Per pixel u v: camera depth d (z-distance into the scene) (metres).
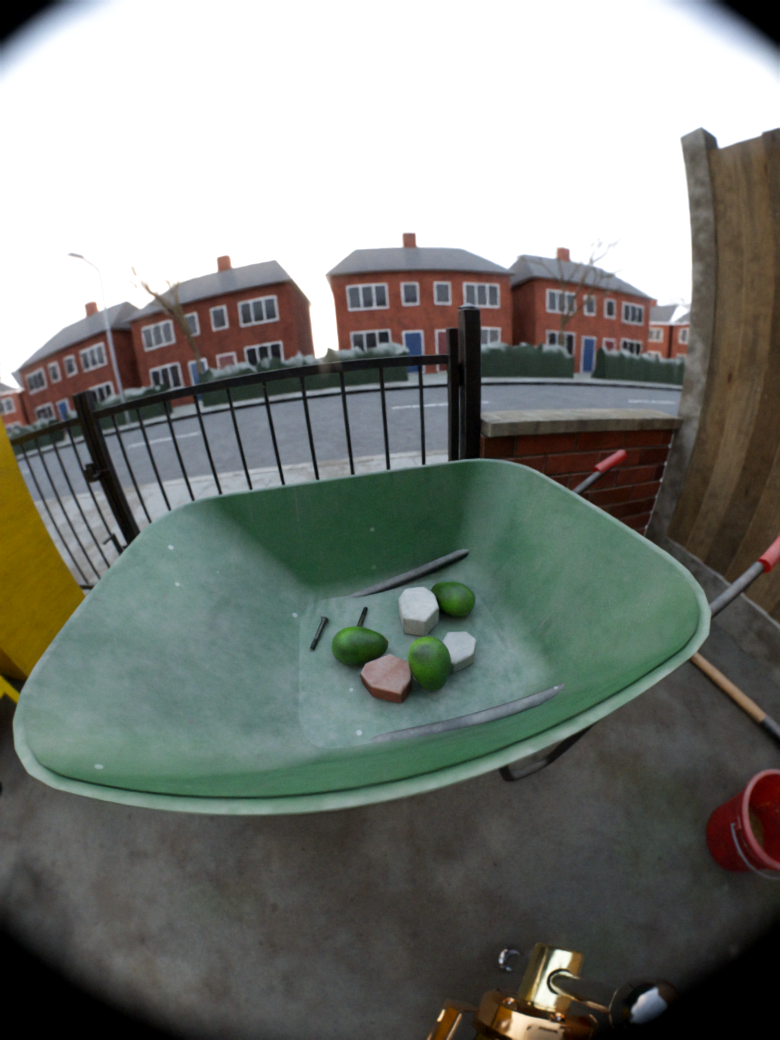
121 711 0.241
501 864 0.323
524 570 0.564
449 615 0.586
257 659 0.458
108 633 0.306
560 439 0.848
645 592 0.333
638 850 0.264
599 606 0.394
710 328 0.627
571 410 0.910
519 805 0.427
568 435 0.845
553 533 0.530
